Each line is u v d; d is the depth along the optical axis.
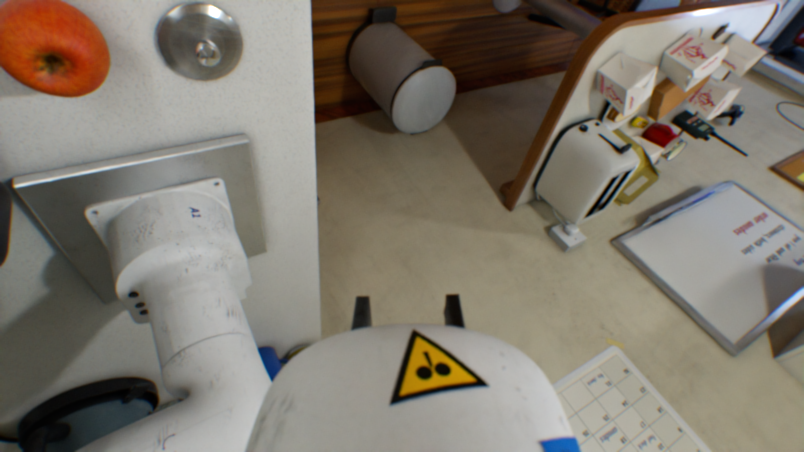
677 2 1.511
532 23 1.838
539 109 1.825
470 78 1.889
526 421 0.076
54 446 0.559
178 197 0.414
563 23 1.452
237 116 0.417
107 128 0.360
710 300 1.208
